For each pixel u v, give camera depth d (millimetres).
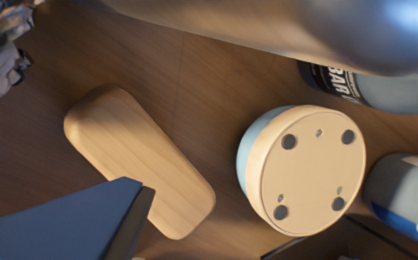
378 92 279
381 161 383
